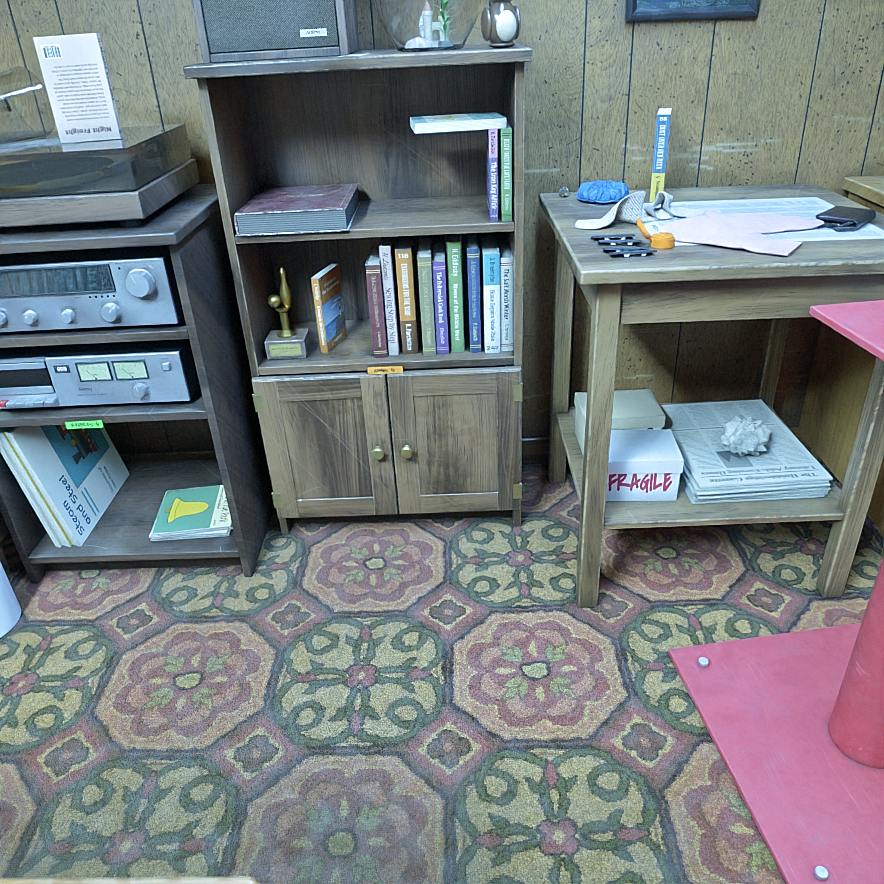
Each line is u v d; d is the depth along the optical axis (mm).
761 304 1251
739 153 1682
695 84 1610
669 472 1502
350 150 1659
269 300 1612
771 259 1194
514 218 1468
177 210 1445
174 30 1554
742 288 1237
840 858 1077
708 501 1523
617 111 1638
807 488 1513
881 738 1169
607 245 1301
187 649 1526
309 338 1698
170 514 1775
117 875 1115
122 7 1531
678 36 1563
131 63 1585
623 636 1506
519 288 1538
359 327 1812
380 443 1698
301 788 1236
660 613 1558
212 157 1406
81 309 1395
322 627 1566
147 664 1493
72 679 1465
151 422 2030
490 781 1233
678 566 1686
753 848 1111
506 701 1377
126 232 1306
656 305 1252
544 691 1393
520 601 1609
